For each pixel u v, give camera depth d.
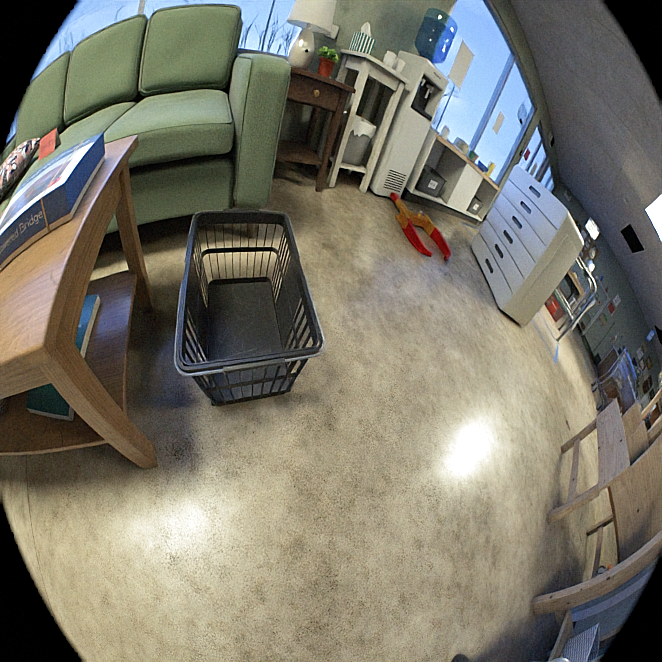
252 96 0.495
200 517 0.370
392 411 0.711
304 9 0.632
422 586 0.429
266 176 0.701
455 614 0.384
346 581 0.404
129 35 0.266
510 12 0.831
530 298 1.364
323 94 0.941
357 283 0.993
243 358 0.389
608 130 0.776
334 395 0.670
